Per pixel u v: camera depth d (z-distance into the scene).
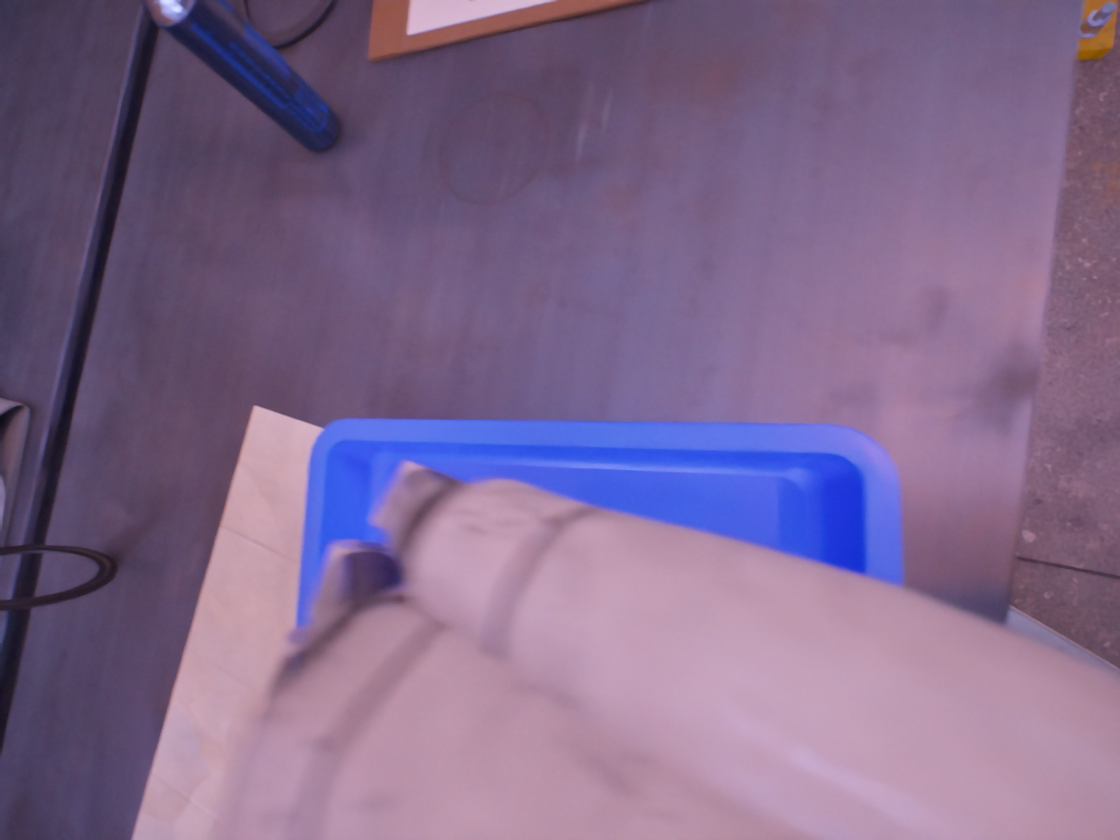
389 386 0.233
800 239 0.183
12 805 0.286
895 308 0.171
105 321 0.303
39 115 0.350
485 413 0.216
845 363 0.174
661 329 0.195
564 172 0.215
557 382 0.207
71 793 0.272
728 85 0.197
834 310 0.177
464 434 0.177
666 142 0.202
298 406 0.249
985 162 0.167
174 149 0.299
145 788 0.256
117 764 0.263
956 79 0.172
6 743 0.293
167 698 0.257
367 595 0.056
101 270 0.351
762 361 0.182
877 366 0.171
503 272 0.220
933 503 0.162
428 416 0.225
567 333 0.208
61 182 0.333
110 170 0.323
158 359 0.285
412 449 0.213
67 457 0.302
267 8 0.286
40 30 0.361
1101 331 0.777
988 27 0.170
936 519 0.161
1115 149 0.794
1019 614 0.602
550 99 0.221
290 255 0.261
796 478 0.170
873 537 0.135
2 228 0.350
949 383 0.164
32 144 0.349
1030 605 0.770
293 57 0.275
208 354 0.272
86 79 0.336
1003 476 0.157
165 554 0.267
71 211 0.326
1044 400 0.791
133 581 0.273
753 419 0.181
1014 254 0.161
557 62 0.222
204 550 0.259
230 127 0.285
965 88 0.171
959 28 0.173
